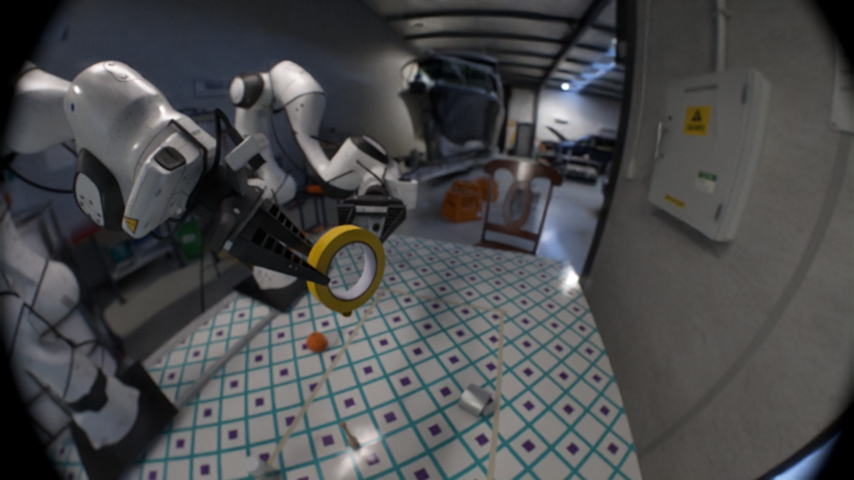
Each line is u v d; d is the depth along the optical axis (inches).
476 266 41.31
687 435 15.75
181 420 11.89
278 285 30.41
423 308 31.06
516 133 565.60
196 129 6.05
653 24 28.29
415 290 34.48
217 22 78.16
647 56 32.50
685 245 25.91
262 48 114.87
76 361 5.56
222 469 9.99
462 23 249.06
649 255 35.13
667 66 27.51
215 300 62.49
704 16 15.57
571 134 532.19
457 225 133.22
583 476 12.07
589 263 62.82
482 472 13.45
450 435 16.34
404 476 13.04
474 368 22.81
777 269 10.60
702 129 18.74
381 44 254.99
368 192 18.73
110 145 3.68
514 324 28.78
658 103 32.19
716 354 16.36
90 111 2.77
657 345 27.91
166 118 4.97
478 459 14.43
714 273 19.56
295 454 13.10
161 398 12.05
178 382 14.95
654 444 20.25
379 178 19.40
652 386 25.92
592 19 157.35
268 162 25.47
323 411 17.10
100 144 3.43
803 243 7.86
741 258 15.54
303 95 19.27
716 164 17.01
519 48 309.90
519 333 27.35
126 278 59.85
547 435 15.85
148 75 55.99
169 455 8.78
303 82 19.18
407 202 21.02
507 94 532.66
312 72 167.08
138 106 4.07
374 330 26.90
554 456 14.06
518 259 44.12
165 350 17.01
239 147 6.68
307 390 18.68
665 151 26.97
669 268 29.04
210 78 89.52
